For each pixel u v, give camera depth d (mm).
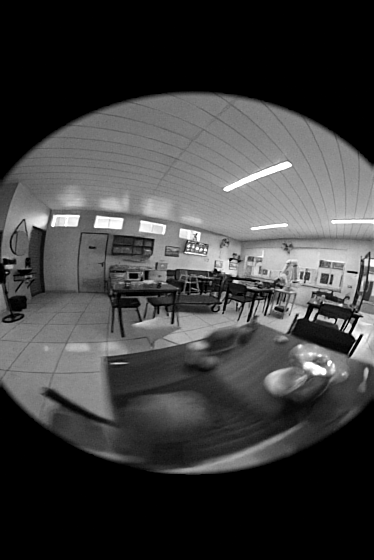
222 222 3552
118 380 219
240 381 257
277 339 474
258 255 5010
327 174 625
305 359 310
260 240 4900
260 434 83
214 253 5066
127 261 3464
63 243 2321
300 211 1811
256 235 4343
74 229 2395
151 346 1283
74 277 2705
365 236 1422
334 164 427
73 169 814
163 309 2586
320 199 1176
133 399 169
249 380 258
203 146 773
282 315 2351
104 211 2692
